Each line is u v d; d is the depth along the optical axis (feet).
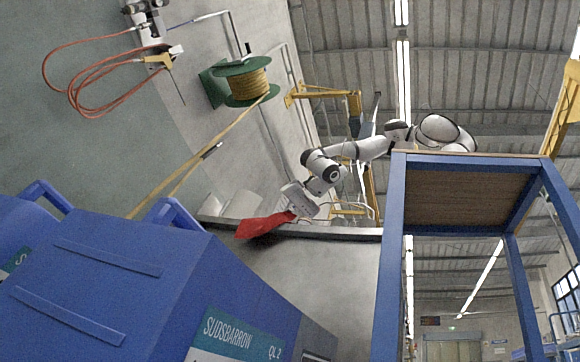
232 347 0.689
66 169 1.708
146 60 2.307
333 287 2.587
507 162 2.216
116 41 2.179
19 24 1.204
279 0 5.955
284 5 6.249
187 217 0.998
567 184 21.829
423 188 2.563
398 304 1.212
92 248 0.621
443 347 35.189
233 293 0.773
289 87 6.940
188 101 3.445
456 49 14.286
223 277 0.741
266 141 5.804
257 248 2.976
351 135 7.144
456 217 2.865
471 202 2.688
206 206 3.447
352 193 22.830
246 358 0.742
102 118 2.111
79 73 1.714
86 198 1.887
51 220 0.848
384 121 18.184
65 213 1.123
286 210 3.500
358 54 15.187
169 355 0.451
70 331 0.397
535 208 24.067
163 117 2.987
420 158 2.225
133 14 2.317
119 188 2.294
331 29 14.224
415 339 36.632
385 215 1.711
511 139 16.458
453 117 17.794
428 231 2.881
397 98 8.316
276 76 6.193
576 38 9.988
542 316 30.725
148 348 0.414
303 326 1.278
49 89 1.536
